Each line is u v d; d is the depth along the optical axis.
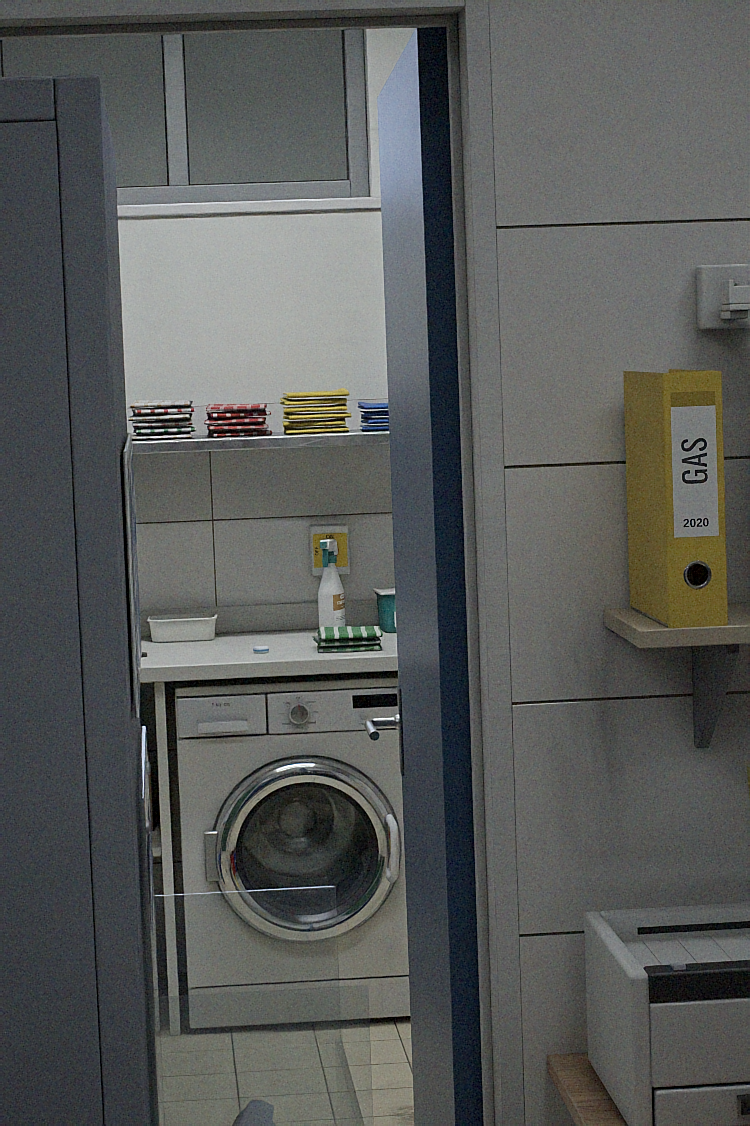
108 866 1.168
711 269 3.240
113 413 1.152
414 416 3.745
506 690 3.298
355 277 6.779
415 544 3.844
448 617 3.440
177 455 6.779
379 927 6.314
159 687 6.220
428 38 3.375
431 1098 4.009
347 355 6.794
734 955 3.143
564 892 3.326
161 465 6.777
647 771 3.322
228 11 3.197
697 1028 2.942
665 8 3.243
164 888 6.262
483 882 3.395
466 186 3.288
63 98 1.138
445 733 3.453
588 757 3.314
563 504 3.284
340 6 3.209
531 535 3.284
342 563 6.763
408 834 4.354
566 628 3.298
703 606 3.060
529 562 3.287
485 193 3.243
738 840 3.340
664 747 3.321
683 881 3.338
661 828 3.330
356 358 6.797
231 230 6.742
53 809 1.164
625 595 3.301
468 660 3.392
